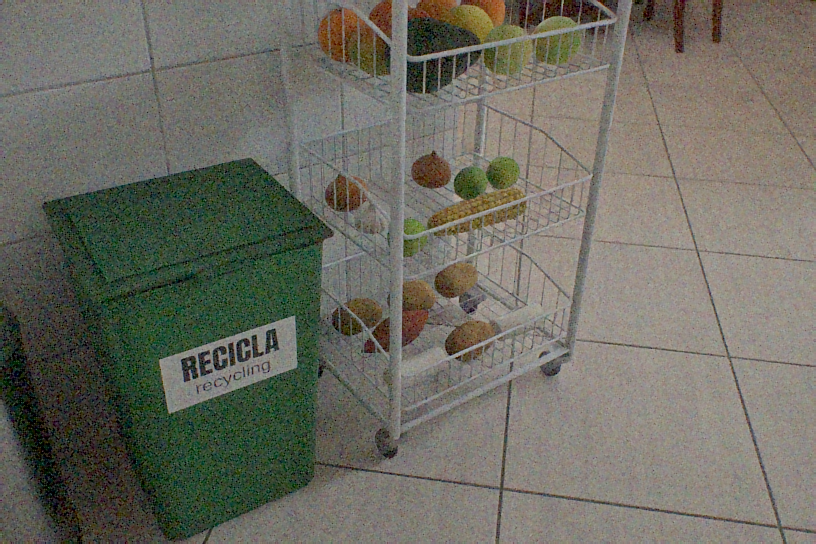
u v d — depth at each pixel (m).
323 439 1.308
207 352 0.969
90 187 1.085
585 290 1.712
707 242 1.905
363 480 1.232
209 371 0.987
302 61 1.119
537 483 1.233
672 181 2.201
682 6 3.214
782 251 1.873
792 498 1.215
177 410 0.992
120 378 0.937
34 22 0.952
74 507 1.177
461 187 1.250
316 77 1.219
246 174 1.106
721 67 3.127
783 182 2.207
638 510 1.190
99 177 1.086
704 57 3.245
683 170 2.266
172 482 1.053
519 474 1.249
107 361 0.970
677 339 1.564
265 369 1.038
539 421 1.354
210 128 1.152
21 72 0.968
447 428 1.336
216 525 1.149
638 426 1.348
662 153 2.371
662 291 1.714
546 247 1.871
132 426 0.991
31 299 1.107
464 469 1.256
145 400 0.957
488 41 1.044
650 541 1.141
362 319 1.333
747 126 2.575
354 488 1.218
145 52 1.047
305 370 1.083
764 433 1.338
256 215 1.001
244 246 0.941
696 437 1.327
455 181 1.259
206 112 1.137
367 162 1.355
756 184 2.196
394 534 1.144
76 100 1.022
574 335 1.380
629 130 2.528
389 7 1.114
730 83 2.956
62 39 0.979
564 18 1.088
